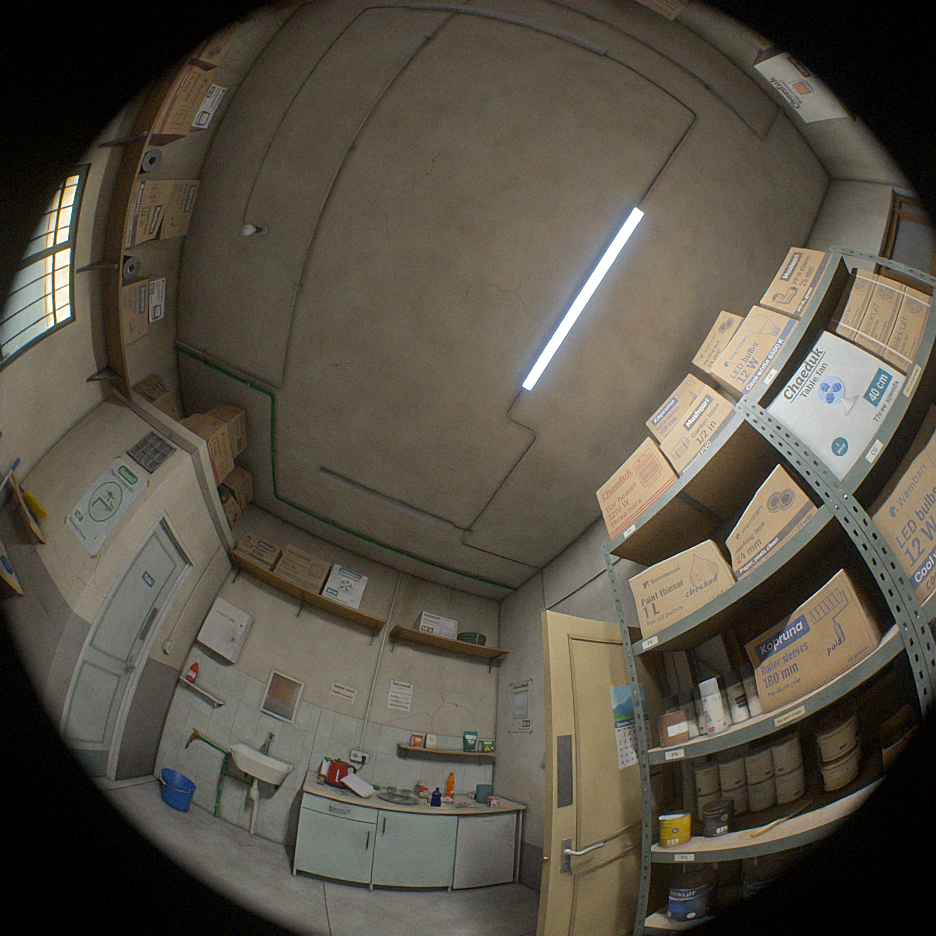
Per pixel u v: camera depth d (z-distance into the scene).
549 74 0.484
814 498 0.671
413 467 2.042
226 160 0.586
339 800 0.749
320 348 1.516
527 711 1.811
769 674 0.392
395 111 0.659
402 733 1.653
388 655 2.178
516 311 1.380
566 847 0.292
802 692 0.253
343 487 2.213
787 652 0.373
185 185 0.456
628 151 0.752
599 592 1.876
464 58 0.423
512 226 1.106
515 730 1.775
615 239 1.057
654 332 1.363
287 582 1.923
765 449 0.878
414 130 0.755
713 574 0.770
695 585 0.817
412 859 0.524
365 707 1.708
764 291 1.040
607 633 1.112
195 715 0.791
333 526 2.483
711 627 0.812
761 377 0.753
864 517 0.266
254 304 1.300
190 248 0.928
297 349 1.513
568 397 1.659
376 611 2.452
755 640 0.500
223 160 0.576
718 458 0.928
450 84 0.559
